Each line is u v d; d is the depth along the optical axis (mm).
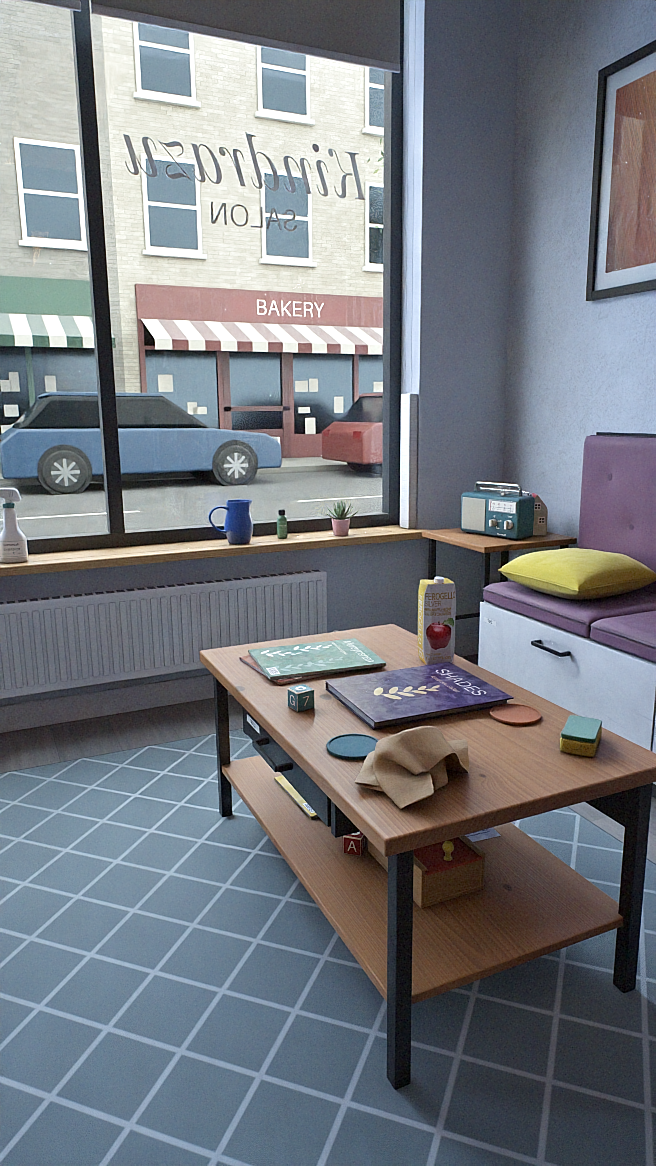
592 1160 1059
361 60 2651
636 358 2475
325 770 1259
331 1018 1310
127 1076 1200
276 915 1579
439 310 2898
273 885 1679
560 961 1440
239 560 2751
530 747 1336
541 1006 1332
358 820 1127
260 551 2714
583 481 2622
